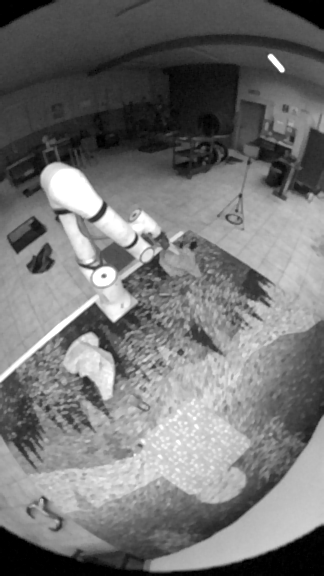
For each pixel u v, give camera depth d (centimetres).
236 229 237.9
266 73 222.6
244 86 308.3
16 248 233.1
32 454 39.7
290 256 207.0
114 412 58.2
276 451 40.9
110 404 60.2
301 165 269.7
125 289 88.2
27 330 156.0
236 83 309.9
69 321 82.8
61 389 62.4
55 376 65.8
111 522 20.6
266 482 31.2
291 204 292.6
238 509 23.5
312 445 34.9
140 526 20.3
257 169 401.8
